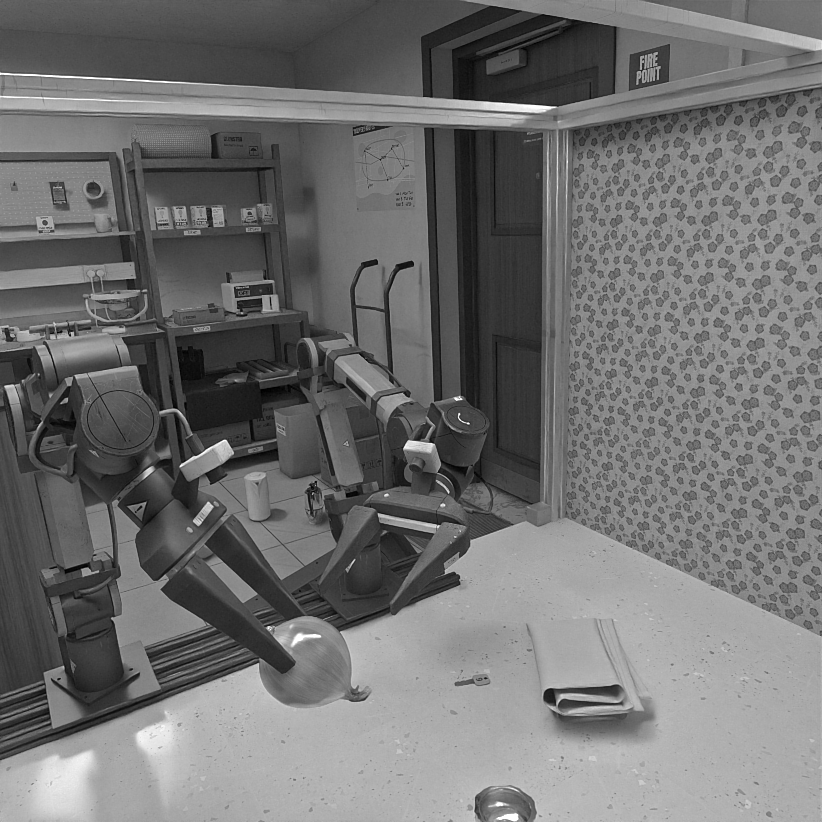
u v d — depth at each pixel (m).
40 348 0.560
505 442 3.276
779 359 0.980
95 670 0.897
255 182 4.083
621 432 1.265
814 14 1.612
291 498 3.432
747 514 1.070
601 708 0.809
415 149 3.143
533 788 0.758
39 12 3.051
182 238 3.922
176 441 3.544
